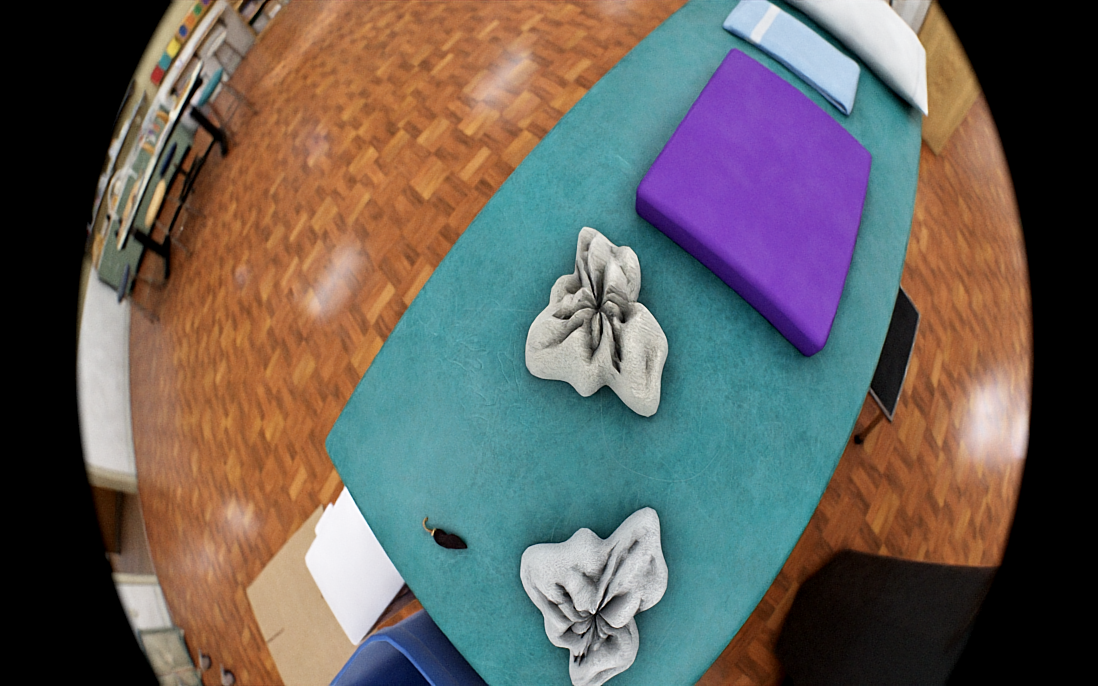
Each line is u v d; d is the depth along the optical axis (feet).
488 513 1.627
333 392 4.254
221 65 8.331
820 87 1.751
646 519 1.358
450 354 1.819
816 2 1.735
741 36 1.966
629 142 1.902
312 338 4.507
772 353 1.546
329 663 3.472
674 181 1.596
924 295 3.114
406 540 1.665
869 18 1.473
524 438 1.672
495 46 5.109
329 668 3.455
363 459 1.793
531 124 4.558
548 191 1.917
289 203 5.310
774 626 2.843
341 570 2.320
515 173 1.987
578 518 1.558
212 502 4.400
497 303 1.829
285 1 9.456
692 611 1.379
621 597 1.221
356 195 4.905
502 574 1.558
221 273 5.516
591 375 1.480
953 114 2.463
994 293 2.658
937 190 3.284
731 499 1.455
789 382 1.504
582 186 1.887
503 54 5.019
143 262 8.160
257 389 4.579
